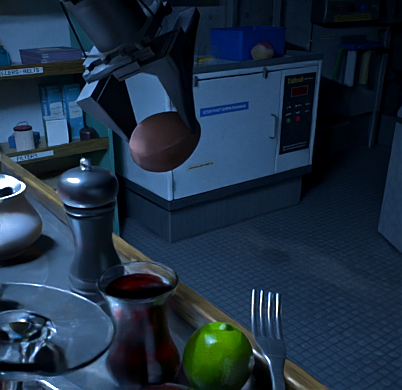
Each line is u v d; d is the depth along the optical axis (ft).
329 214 9.804
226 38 8.976
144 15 1.588
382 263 8.045
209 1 9.700
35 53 7.328
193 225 8.914
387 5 12.186
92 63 1.608
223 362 1.211
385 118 13.827
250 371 1.260
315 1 10.756
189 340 1.282
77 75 8.429
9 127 8.239
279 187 9.811
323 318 6.727
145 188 8.793
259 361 1.333
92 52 1.665
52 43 8.146
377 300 7.098
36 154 7.513
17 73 6.953
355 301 7.082
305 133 9.465
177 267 8.006
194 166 8.285
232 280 7.630
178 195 8.316
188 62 1.665
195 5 9.563
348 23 11.670
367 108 13.153
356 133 13.644
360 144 13.913
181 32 1.557
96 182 1.461
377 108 13.385
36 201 2.559
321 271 7.841
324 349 6.151
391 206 8.487
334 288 7.394
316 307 6.960
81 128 8.143
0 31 7.656
